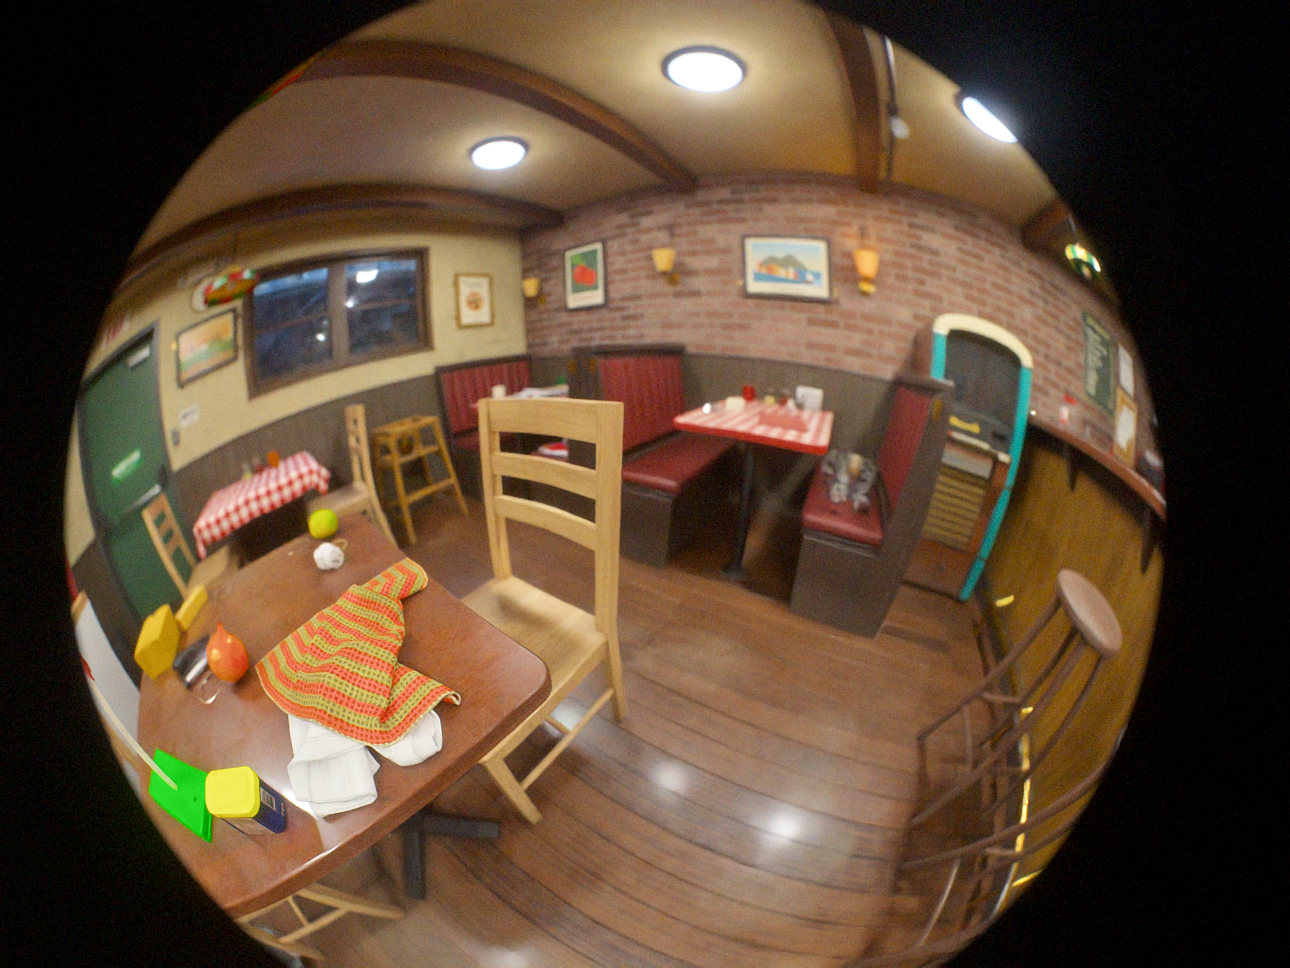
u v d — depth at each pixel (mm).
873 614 1150
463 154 997
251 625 334
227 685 220
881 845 446
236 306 851
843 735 834
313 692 223
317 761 185
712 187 1488
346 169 683
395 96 335
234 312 857
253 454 1312
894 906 231
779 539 1958
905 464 1067
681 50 326
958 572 1211
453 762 235
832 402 1744
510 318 2737
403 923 302
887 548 1037
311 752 178
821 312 1548
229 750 144
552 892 502
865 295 1328
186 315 520
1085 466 332
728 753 869
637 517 1715
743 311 1826
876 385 1530
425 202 1292
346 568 497
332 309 1516
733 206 1498
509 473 814
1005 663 437
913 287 1118
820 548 1216
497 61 327
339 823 146
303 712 210
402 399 2170
